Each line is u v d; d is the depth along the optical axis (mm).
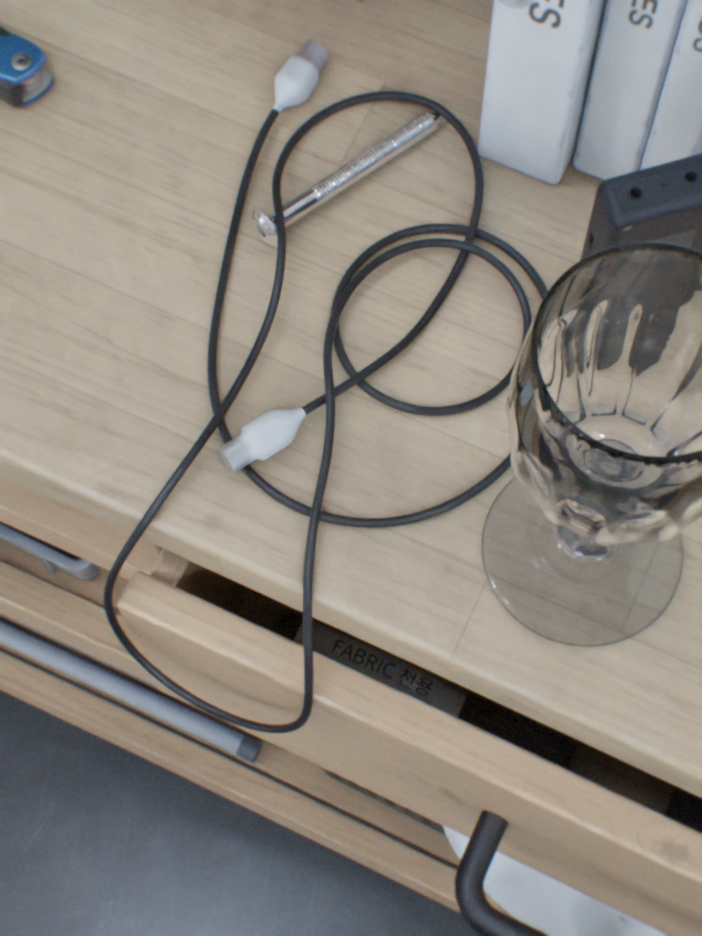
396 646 574
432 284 613
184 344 604
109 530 697
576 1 529
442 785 618
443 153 634
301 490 582
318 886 1412
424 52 651
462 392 596
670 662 558
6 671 1297
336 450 588
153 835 1428
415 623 564
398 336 605
